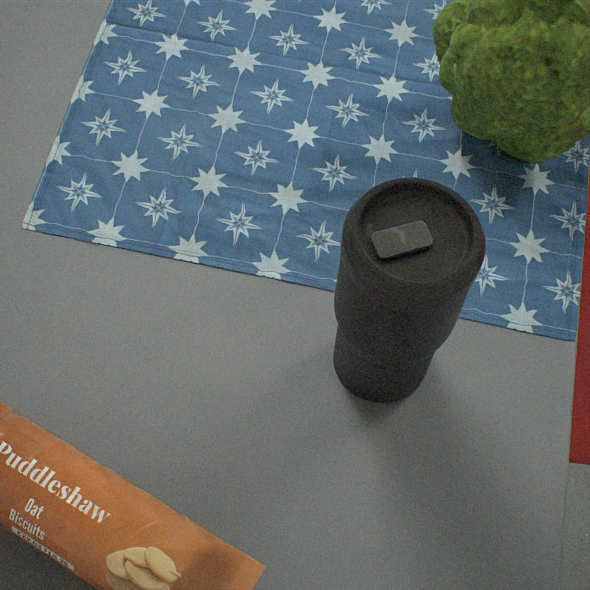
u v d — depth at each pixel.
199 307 0.735
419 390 0.713
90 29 0.856
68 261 0.748
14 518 0.601
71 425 0.687
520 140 0.776
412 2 0.889
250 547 0.654
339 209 0.781
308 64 0.849
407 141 0.816
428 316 0.577
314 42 0.861
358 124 0.821
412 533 0.664
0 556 0.643
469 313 0.743
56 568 0.641
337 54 0.856
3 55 0.837
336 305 0.631
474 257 0.562
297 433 0.693
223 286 0.744
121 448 0.681
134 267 0.748
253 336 0.726
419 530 0.665
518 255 0.770
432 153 0.811
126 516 0.593
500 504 0.676
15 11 0.861
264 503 0.668
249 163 0.797
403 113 0.829
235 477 0.676
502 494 0.680
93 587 0.637
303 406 0.703
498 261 0.766
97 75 0.831
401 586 0.647
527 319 0.744
